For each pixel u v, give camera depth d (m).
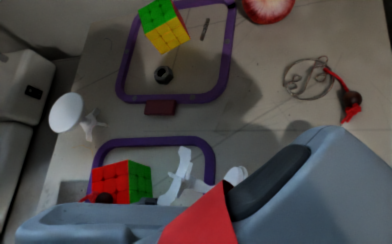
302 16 0.363
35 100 0.599
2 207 0.536
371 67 0.306
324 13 0.352
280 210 0.061
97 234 0.120
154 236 0.088
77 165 0.416
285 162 0.075
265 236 0.059
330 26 0.342
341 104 0.304
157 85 0.413
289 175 0.067
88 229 0.122
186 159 0.238
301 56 0.342
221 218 0.056
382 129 0.280
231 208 0.070
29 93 0.580
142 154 0.379
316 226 0.061
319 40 0.341
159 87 0.411
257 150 0.321
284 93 0.333
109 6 0.585
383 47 0.309
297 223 0.061
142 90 0.421
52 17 0.641
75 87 0.483
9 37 0.746
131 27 0.471
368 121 0.288
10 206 0.575
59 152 0.440
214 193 0.073
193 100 0.369
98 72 0.474
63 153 0.436
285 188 0.064
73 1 0.581
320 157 0.066
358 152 0.068
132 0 0.560
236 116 0.346
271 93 0.340
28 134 0.592
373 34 0.319
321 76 0.324
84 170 0.407
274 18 0.339
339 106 0.304
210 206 0.066
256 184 0.079
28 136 0.592
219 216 0.057
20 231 0.125
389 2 0.496
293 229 0.060
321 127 0.079
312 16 0.357
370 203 0.065
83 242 0.119
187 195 0.333
